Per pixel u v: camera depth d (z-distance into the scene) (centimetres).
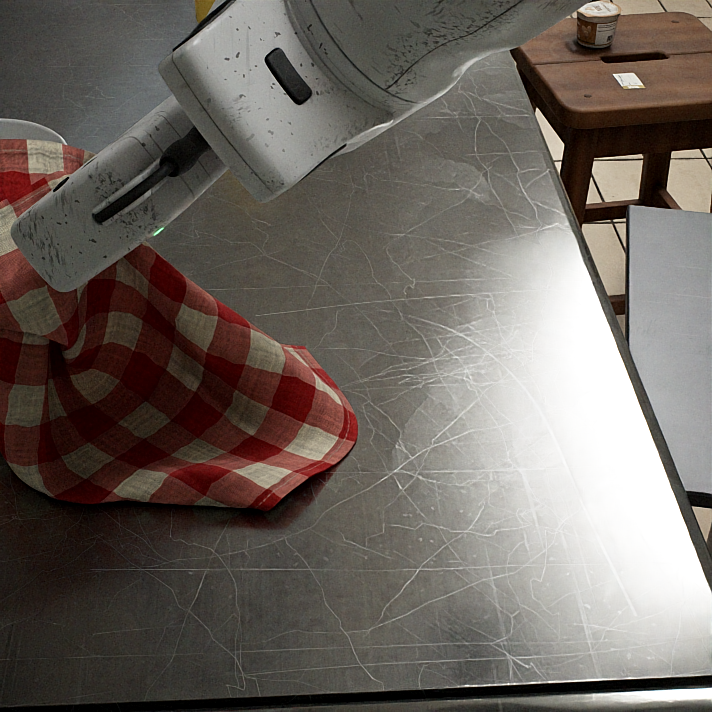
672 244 99.9
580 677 55.6
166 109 51.1
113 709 54.4
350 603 58.8
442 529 62.7
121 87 101.5
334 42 47.8
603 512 63.8
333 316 76.9
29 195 61.1
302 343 74.7
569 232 84.9
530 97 202.3
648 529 62.9
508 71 104.7
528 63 191.2
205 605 58.6
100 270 51.2
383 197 88.2
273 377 67.0
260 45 47.2
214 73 45.9
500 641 57.2
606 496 64.7
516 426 69.0
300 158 47.3
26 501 63.9
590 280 80.3
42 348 62.8
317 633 57.4
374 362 73.3
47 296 60.7
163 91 101.0
